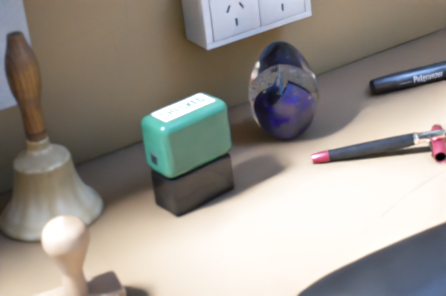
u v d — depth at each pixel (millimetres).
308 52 1088
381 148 929
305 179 911
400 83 1051
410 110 1017
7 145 915
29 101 837
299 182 907
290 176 917
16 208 861
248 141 982
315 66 1098
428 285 698
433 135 931
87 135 959
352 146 931
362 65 1120
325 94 1062
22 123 918
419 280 701
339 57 1114
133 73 971
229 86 1039
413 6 1159
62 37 919
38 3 898
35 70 832
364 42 1130
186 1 972
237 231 843
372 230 831
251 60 1047
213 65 1021
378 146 929
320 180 907
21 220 855
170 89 999
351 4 1105
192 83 1012
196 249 824
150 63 979
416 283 699
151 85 986
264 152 960
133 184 923
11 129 913
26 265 820
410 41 1170
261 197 889
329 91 1068
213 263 805
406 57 1131
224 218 862
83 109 950
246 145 975
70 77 934
